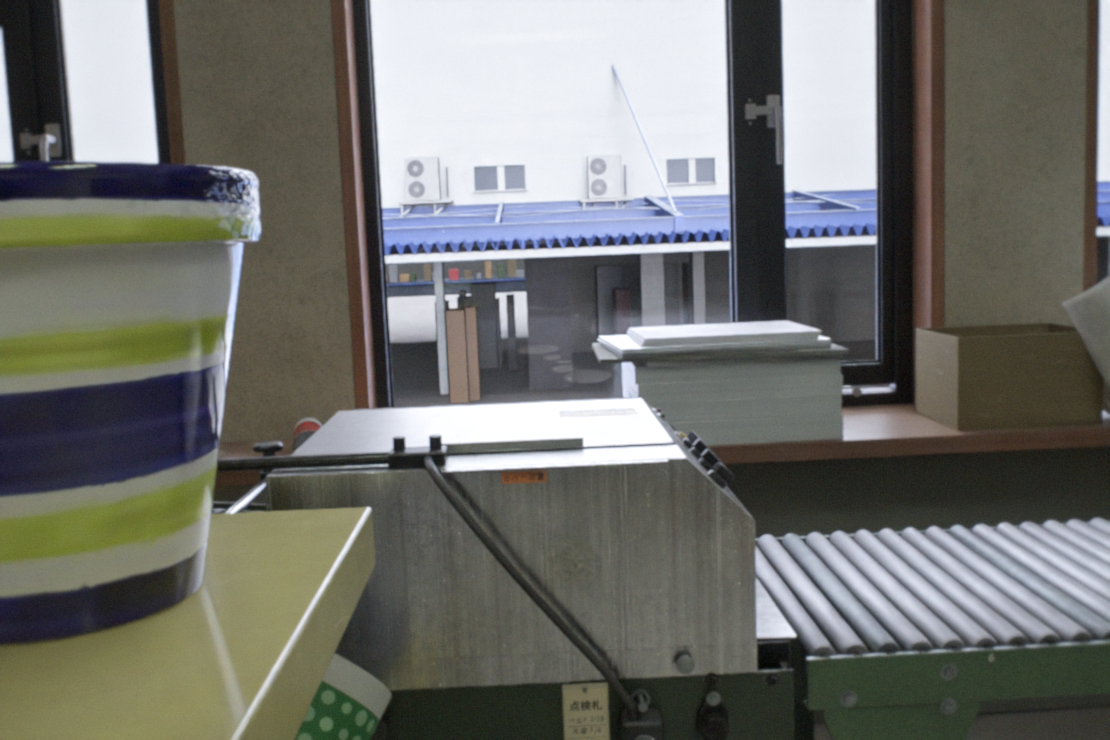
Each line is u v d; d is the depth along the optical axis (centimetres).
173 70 209.4
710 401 194.9
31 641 57.9
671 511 107.9
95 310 54.7
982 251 218.0
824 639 114.4
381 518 107.3
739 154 224.0
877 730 112.7
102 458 57.0
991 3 211.8
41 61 219.4
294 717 56.3
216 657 55.3
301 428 197.7
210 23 208.5
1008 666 111.9
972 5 211.7
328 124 211.5
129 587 60.1
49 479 55.7
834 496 216.7
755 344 193.6
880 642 113.1
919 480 217.4
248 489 220.3
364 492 106.9
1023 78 213.8
